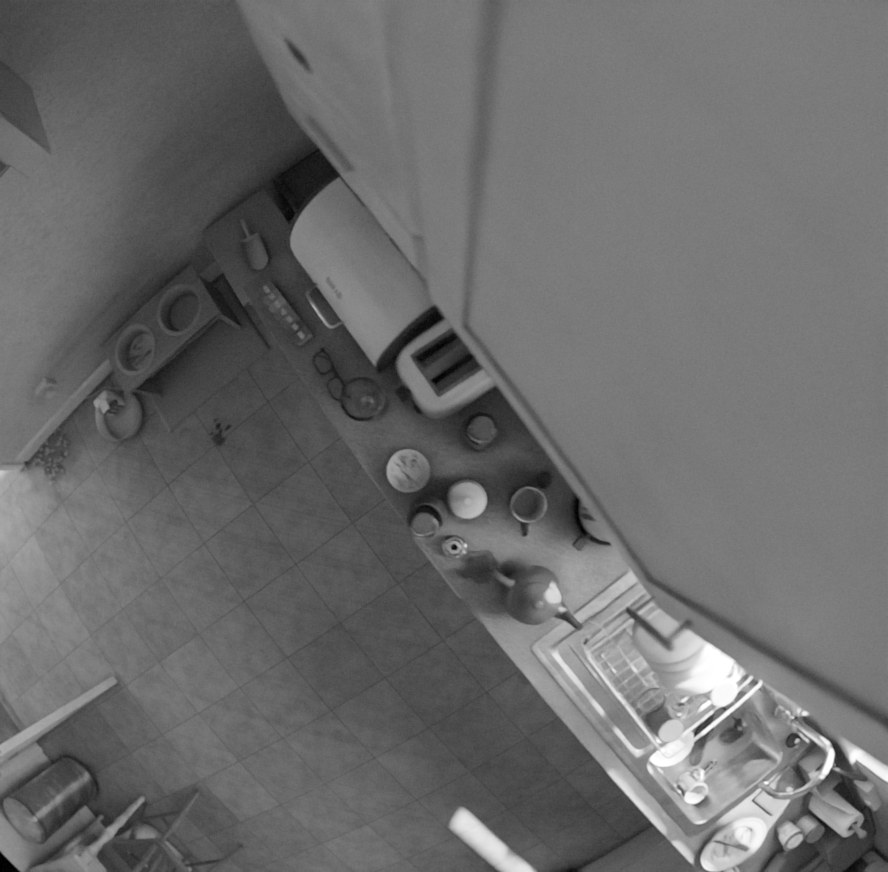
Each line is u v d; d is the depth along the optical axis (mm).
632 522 569
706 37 92
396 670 2145
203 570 2168
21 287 1343
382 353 1181
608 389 367
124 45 910
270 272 1315
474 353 740
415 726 2128
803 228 119
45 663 2130
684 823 1219
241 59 1242
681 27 96
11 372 1623
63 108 936
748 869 1201
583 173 206
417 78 253
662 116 139
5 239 1128
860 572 184
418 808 2100
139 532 2176
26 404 1866
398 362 1118
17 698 2112
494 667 2145
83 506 2182
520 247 335
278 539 2177
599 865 2023
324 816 2095
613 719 1251
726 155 127
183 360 2218
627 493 508
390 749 2121
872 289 100
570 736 2123
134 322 1925
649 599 688
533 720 2129
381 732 2126
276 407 2209
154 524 2179
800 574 246
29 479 2189
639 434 367
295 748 2119
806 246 122
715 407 238
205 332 2225
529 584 1153
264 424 2204
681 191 158
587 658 1140
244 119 1499
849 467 160
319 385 1298
